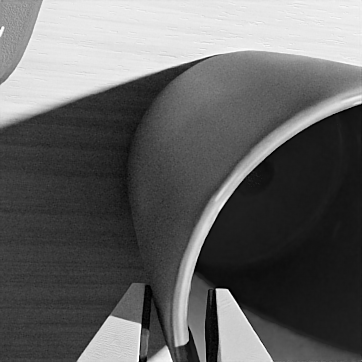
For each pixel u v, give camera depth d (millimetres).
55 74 328
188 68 342
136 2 329
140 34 333
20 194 338
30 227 343
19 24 303
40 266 349
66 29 325
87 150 340
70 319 359
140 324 263
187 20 336
